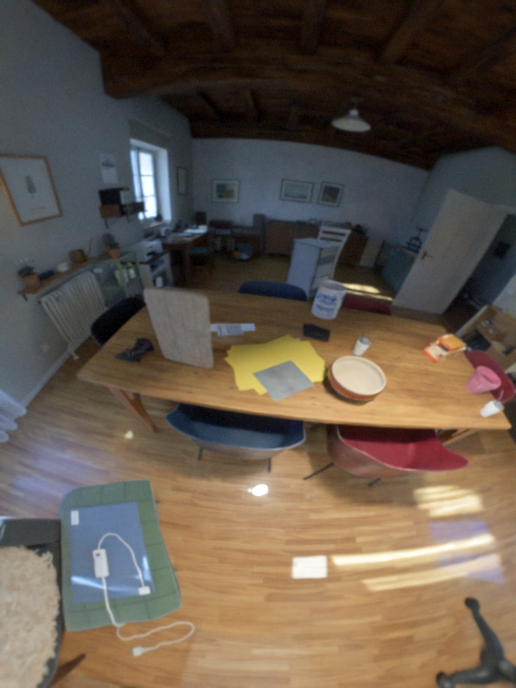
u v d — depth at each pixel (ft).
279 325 3.717
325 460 4.118
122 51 2.368
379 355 3.313
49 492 2.821
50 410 4.242
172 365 2.807
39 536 1.489
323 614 1.782
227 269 11.881
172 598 1.395
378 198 11.327
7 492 2.556
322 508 3.303
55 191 3.624
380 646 1.326
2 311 3.380
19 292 3.640
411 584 2.033
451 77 2.235
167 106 5.856
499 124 2.867
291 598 2.003
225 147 9.656
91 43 1.977
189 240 8.523
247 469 3.886
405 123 5.594
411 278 8.890
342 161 9.814
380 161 9.410
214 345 3.187
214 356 3.009
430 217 9.967
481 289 11.926
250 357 3.005
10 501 2.449
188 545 2.615
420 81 2.615
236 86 3.481
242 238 14.642
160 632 1.443
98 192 5.029
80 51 1.984
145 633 1.398
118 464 3.603
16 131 2.093
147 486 2.490
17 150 2.326
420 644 1.266
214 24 1.762
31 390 4.347
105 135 4.130
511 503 2.929
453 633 1.299
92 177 4.560
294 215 13.041
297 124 7.559
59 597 1.253
